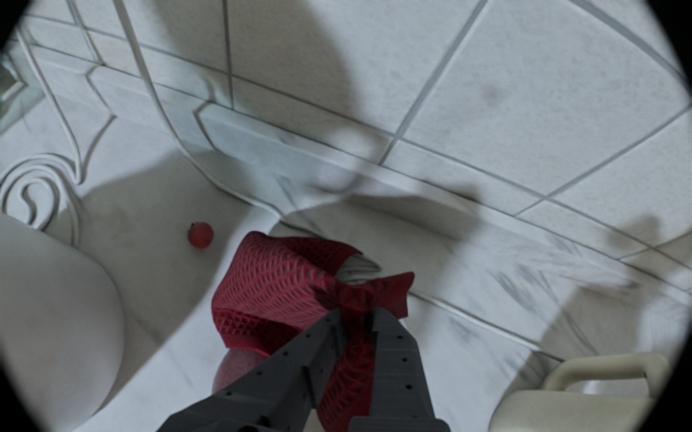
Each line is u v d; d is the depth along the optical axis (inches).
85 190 11.71
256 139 11.85
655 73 6.14
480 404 11.80
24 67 11.51
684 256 11.44
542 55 6.91
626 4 5.22
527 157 9.86
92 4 8.92
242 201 12.97
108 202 11.75
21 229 6.86
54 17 9.66
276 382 3.22
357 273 12.83
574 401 8.95
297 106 10.86
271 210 12.85
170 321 10.70
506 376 12.45
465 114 9.14
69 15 9.48
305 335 3.99
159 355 10.21
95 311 8.22
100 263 10.87
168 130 10.57
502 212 12.89
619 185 9.55
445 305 12.85
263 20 8.24
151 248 11.49
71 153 12.12
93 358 7.83
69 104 12.91
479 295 13.61
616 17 5.56
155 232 11.74
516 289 14.12
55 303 6.58
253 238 9.11
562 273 14.31
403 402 2.80
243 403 2.92
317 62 9.02
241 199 12.86
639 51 5.92
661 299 13.68
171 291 11.09
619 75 6.59
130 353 10.02
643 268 13.28
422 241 14.03
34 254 6.64
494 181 11.37
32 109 12.42
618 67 6.44
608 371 10.17
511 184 11.30
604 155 8.75
